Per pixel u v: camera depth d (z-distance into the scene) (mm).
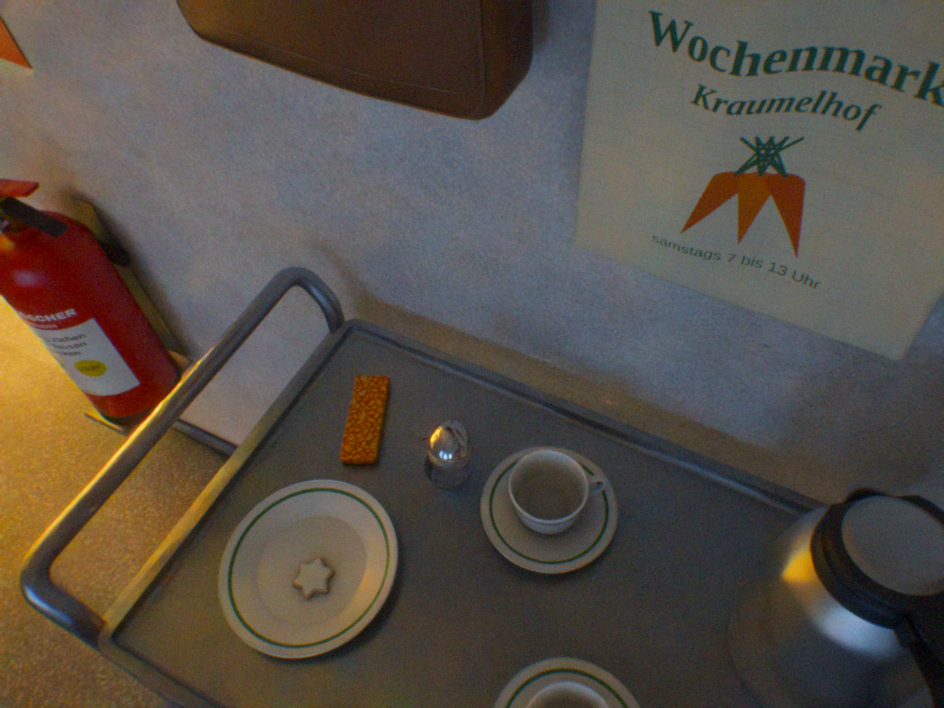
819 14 479
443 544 860
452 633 803
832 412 798
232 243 1155
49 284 1213
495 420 948
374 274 1026
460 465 827
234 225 1113
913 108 486
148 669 793
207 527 894
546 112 693
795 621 619
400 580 840
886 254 561
